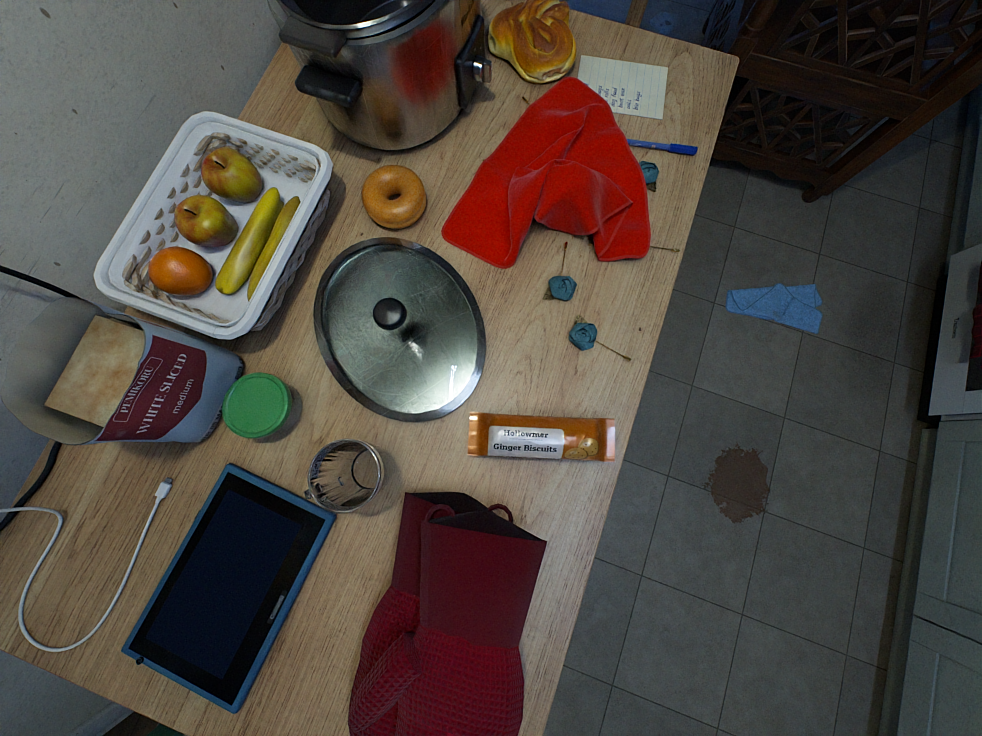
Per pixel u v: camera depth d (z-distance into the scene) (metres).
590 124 0.577
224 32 0.549
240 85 0.599
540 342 0.511
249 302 0.453
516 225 0.503
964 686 0.892
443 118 0.538
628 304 0.522
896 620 1.114
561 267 0.533
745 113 1.465
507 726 0.353
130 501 0.472
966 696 0.883
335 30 0.395
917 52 0.896
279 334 0.514
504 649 0.368
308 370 0.504
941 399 1.118
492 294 0.525
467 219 0.546
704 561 1.151
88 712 0.742
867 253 1.350
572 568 0.456
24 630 0.441
